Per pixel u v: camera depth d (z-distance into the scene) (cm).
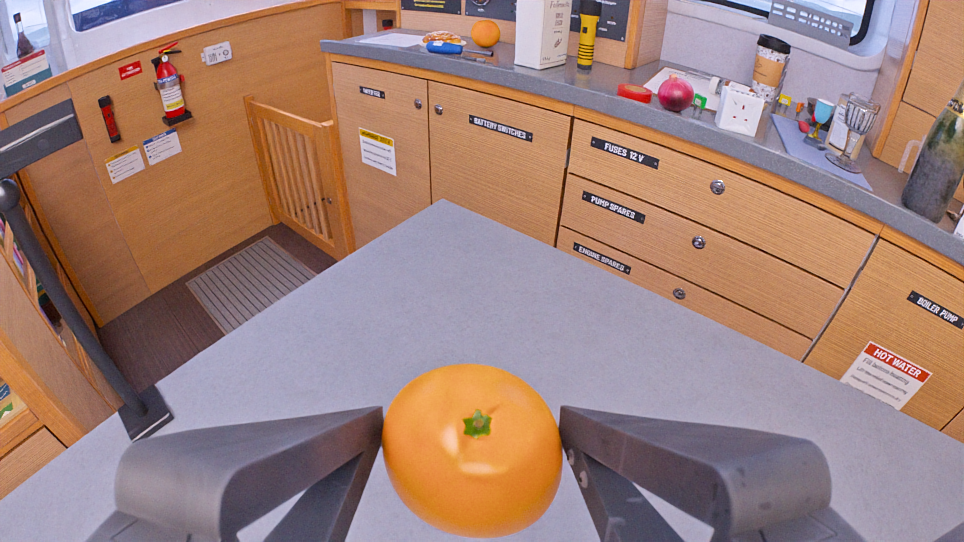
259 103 159.8
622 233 87.9
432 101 102.7
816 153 65.3
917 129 60.4
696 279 81.6
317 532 7.7
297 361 48.7
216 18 145.4
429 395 10.3
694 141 68.2
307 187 163.1
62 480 30.6
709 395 46.1
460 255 65.8
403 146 117.3
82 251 126.1
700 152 69.5
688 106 72.3
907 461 34.9
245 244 190.1
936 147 44.1
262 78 166.8
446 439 9.4
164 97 129.0
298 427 8.0
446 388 10.4
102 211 129.1
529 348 52.0
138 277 151.3
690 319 56.0
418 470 9.5
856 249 57.6
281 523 7.8
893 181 60.8
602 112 77.8
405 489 9.8
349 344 51.4
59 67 106.9
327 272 61.7
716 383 47.4
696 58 107.5
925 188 47.4
